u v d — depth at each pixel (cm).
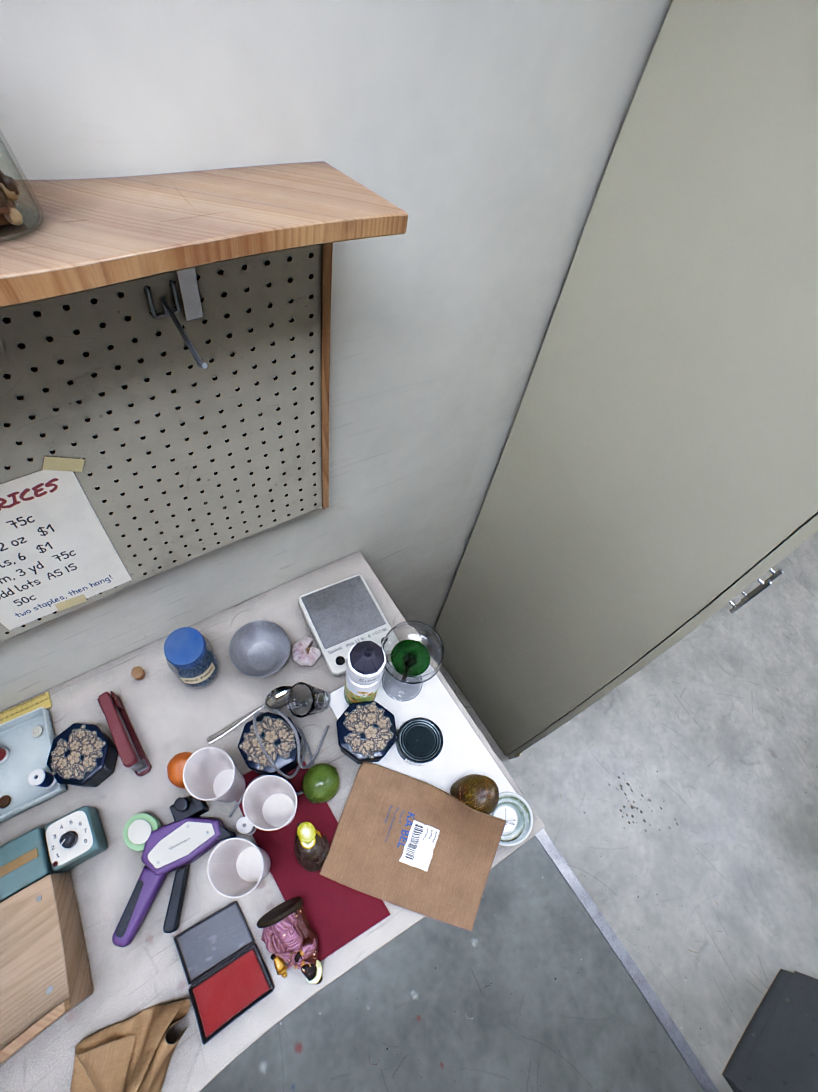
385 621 101.0
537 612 124.6
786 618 231.9
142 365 47.5
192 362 50.8
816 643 225.3
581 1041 129.0
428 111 45.6
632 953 142.9
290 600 103.5
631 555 89.7
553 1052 126.9
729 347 58.5
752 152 47.9
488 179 55.7
